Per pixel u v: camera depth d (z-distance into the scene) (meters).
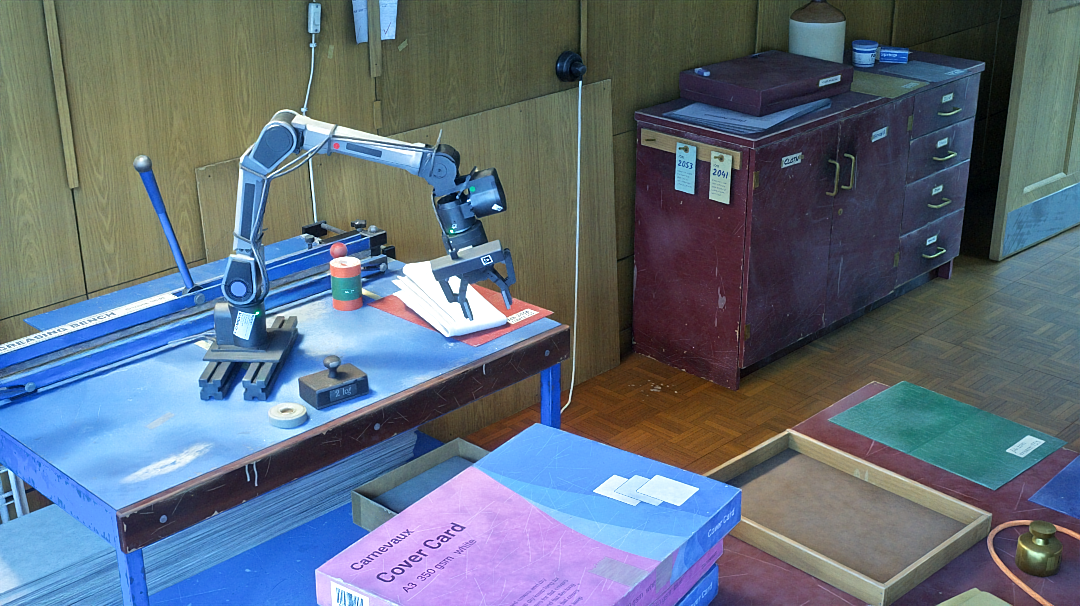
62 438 2.311
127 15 2.883
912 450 2.238
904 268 4.648
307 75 3.250
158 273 3.105
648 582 1.628
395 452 2.941
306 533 2.774
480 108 3.678
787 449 2.233
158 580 2.584
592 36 3.913
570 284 4.070
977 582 1.901
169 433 2.325
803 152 4.018
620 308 4.342
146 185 2.597
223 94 3.101
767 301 4.096
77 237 2.939
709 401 4.082
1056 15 4.883
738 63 4.250
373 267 2.957
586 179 4.024
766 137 3.854
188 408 2.409
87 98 2.870
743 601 1.862
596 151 4.030
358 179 3.430
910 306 4.727
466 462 2.934
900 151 4.418
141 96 2.957
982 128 5.761
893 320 4.619
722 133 3.890
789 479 2.146
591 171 4.032
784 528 2.017
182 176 3.082
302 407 2.368
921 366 4.294
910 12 5.104
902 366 4.295
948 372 4.254
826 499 2.091
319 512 2.831
